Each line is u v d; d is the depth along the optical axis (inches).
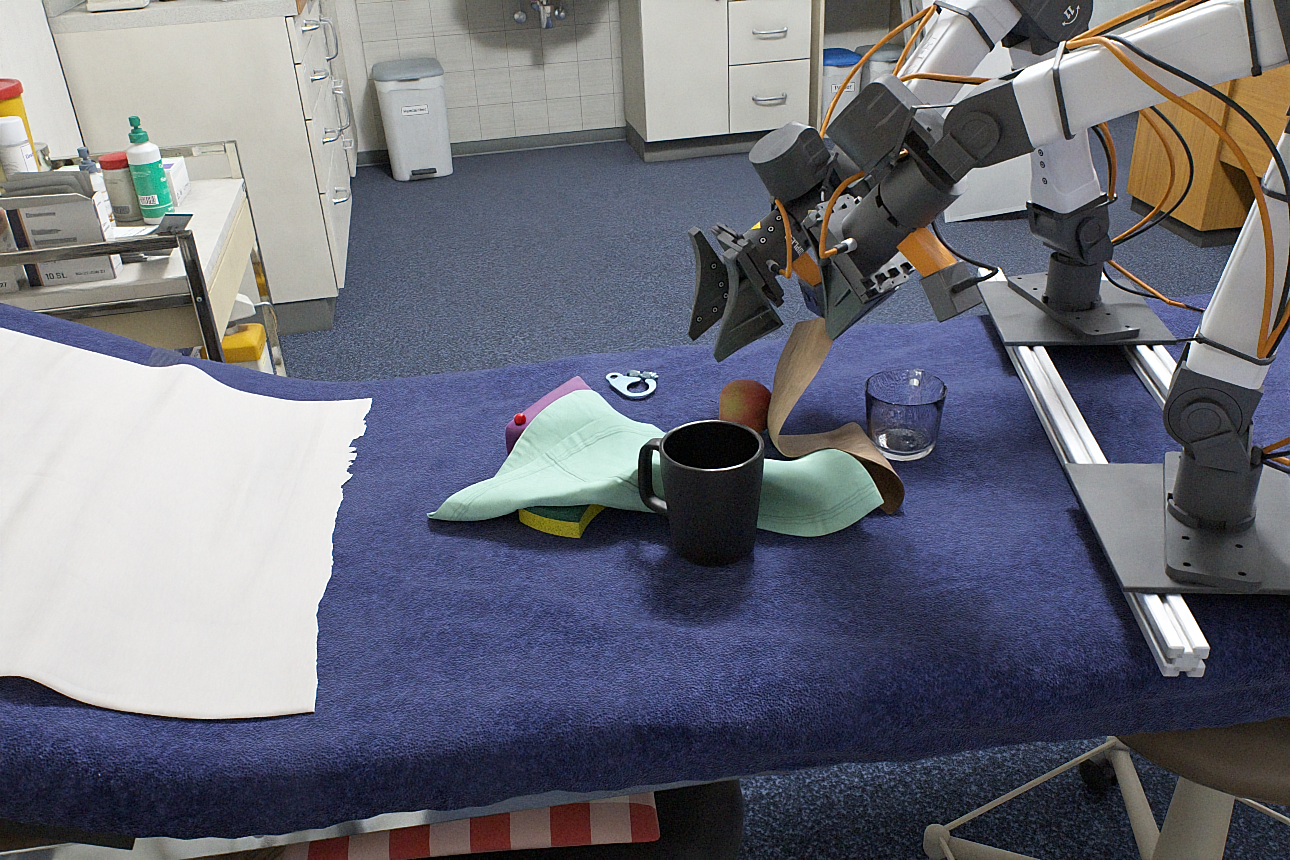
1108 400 48.85
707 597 37.92
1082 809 60.96
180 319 69.37
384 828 33.73
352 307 131.94
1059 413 45.60
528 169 182.27
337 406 51.90
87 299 66.83
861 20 195.35
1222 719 36.19
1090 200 50.24
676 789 39.53
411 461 47.23
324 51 143.42
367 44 180.34
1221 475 35.80
